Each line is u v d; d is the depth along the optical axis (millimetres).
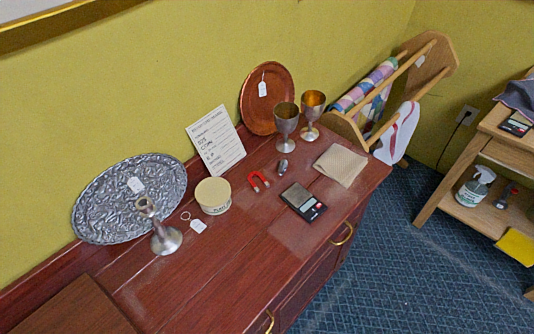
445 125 1933
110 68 695
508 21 1471
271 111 1141
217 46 869
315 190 1016
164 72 793
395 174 2147
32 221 770
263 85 1079
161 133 891
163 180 947
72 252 855
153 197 941
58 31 579
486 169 1565
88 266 895
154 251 906
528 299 1707
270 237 927
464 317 1655
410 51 1677
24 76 601
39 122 659
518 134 1246
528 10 1414
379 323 1636
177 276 870
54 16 565
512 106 1334
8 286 798
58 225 824
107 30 653
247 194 1013
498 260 1816
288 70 1170
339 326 1629
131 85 749
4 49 545
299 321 1643
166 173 947
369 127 1830
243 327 796
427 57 1639
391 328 1624
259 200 999
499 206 1740
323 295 1711
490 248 1853
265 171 1063
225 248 911
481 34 1557
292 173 1056
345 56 1433
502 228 1682
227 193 944
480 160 1926
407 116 1486
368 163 1074
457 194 1744
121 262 897
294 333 1613
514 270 1786
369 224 1940
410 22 1724
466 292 1720
